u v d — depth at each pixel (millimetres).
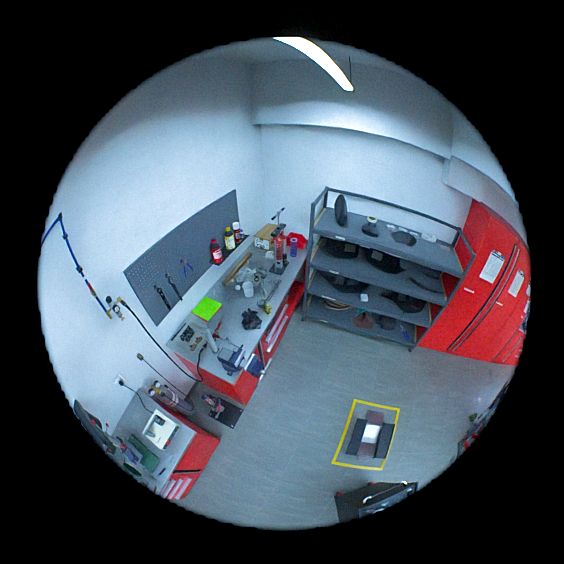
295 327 2757
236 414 1906
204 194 1532
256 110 1577
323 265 2121
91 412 702
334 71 549
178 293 1493
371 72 904
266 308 1776
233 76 1101
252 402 2026
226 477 1350
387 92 1017
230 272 2072
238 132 1584
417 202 1766
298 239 2538
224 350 1403
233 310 1811
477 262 1375
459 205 1521
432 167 1444
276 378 2244
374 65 784
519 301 1164
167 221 1270
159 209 1165
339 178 1982
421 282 1947
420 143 1231
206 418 1844
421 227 1914
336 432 1756
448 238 1816
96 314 861
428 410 1757
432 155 1361
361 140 1608
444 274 2041
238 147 1684
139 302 1204
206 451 1378
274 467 1484
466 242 1454
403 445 1506
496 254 1190
